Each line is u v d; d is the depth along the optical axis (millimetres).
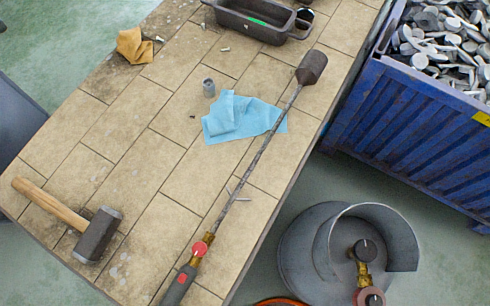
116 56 784
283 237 906
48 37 1548
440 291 1046
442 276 1069
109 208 574
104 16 1609
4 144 982
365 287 592
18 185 603
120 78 754
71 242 583
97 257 557
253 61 780
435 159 924
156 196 628
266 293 1048
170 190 633
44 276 1049
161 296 546
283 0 879
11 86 1055
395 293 1047
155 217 609
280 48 800
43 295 1020
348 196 1201
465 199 1028
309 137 690
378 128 946
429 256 1101
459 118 727
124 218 606
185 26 831
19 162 653
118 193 628
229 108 678
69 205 615
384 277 673
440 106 732
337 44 809
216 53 790
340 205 779
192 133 691
